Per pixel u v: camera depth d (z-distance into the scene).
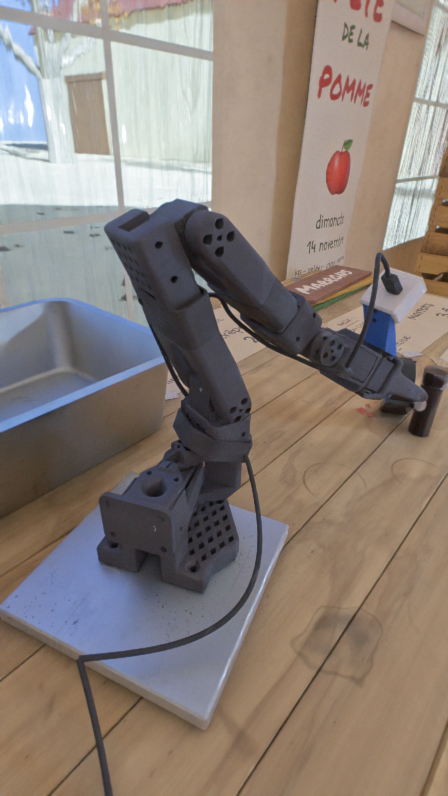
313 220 1.163
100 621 0.290
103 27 0.671
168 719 0.256
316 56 0.946
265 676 0.278
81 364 0.615
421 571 0.350
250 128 0.989
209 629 0.265
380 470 0.456
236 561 0.334
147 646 0.277
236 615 0.296
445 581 0.342
